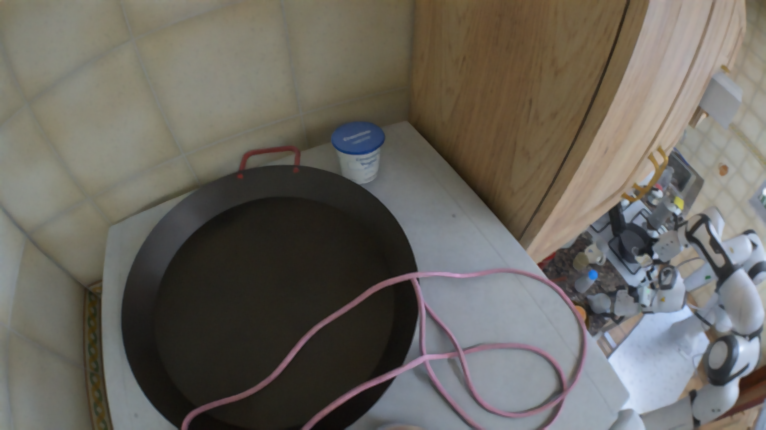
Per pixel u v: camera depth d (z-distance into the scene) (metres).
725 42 0.369
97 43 0.226
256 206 0.395
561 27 0.216
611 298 0.996
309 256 0.346
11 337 0.175
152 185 0.408
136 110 0.318
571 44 0.215
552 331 0.281
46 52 0.181
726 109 0.461
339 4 0.360
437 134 0.495
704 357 1.297
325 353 0.273
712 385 0.307
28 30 0.142
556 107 0.262
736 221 1.232
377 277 0.329
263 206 0.395
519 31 0.262
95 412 0.291
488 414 0.230
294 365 0.263
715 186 1.400
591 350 0.260
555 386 0.240
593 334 0.907
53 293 0.330
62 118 0.250
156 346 0.258
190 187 0.452
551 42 0.234
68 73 0.221
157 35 0.270
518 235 0.389
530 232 0.366
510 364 0.262
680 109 0.406
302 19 0.354
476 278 0.329
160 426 0.201
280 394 0.242
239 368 0.256
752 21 0.586
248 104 0.408
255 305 0.303
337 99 0.476
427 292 0.320
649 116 0.298
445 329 0.285
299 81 0.422
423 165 0.451
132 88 0.295
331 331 0.288
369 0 0.373
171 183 0.426
